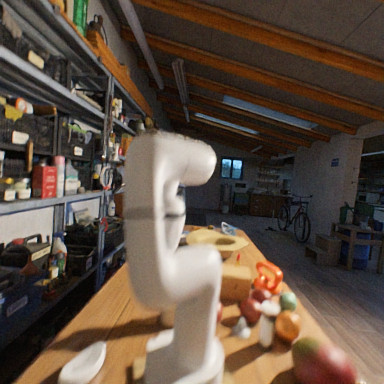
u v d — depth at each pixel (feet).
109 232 6.600
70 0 3.750
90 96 5.816
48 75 3.475
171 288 0.963
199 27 7.388
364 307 7.129
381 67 6.529
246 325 2.010
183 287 1.013
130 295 2.320
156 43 8.701
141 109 8.289
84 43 4.256
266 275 2.769
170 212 1.439
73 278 4.776
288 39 6.475
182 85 11.453
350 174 11.769
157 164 0.994
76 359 1.398
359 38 5.891
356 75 7.373
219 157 26.179
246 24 6.447
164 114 19.010
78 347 1.589
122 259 7.496
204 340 1.186
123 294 2.327
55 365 1.429
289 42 6.481
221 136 22.551
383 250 10.209
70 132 4.447
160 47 8.710
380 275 10.113
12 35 2.792
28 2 3.301
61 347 1.575
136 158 0.991
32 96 4.427
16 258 4.053
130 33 8.676
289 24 6.136
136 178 0.975
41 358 1.471
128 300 2.227
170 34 8.263
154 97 14.988
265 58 7.953
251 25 6.449
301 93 8.860
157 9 6.599
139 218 0.949
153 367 1.183
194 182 1.312
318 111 10.785
